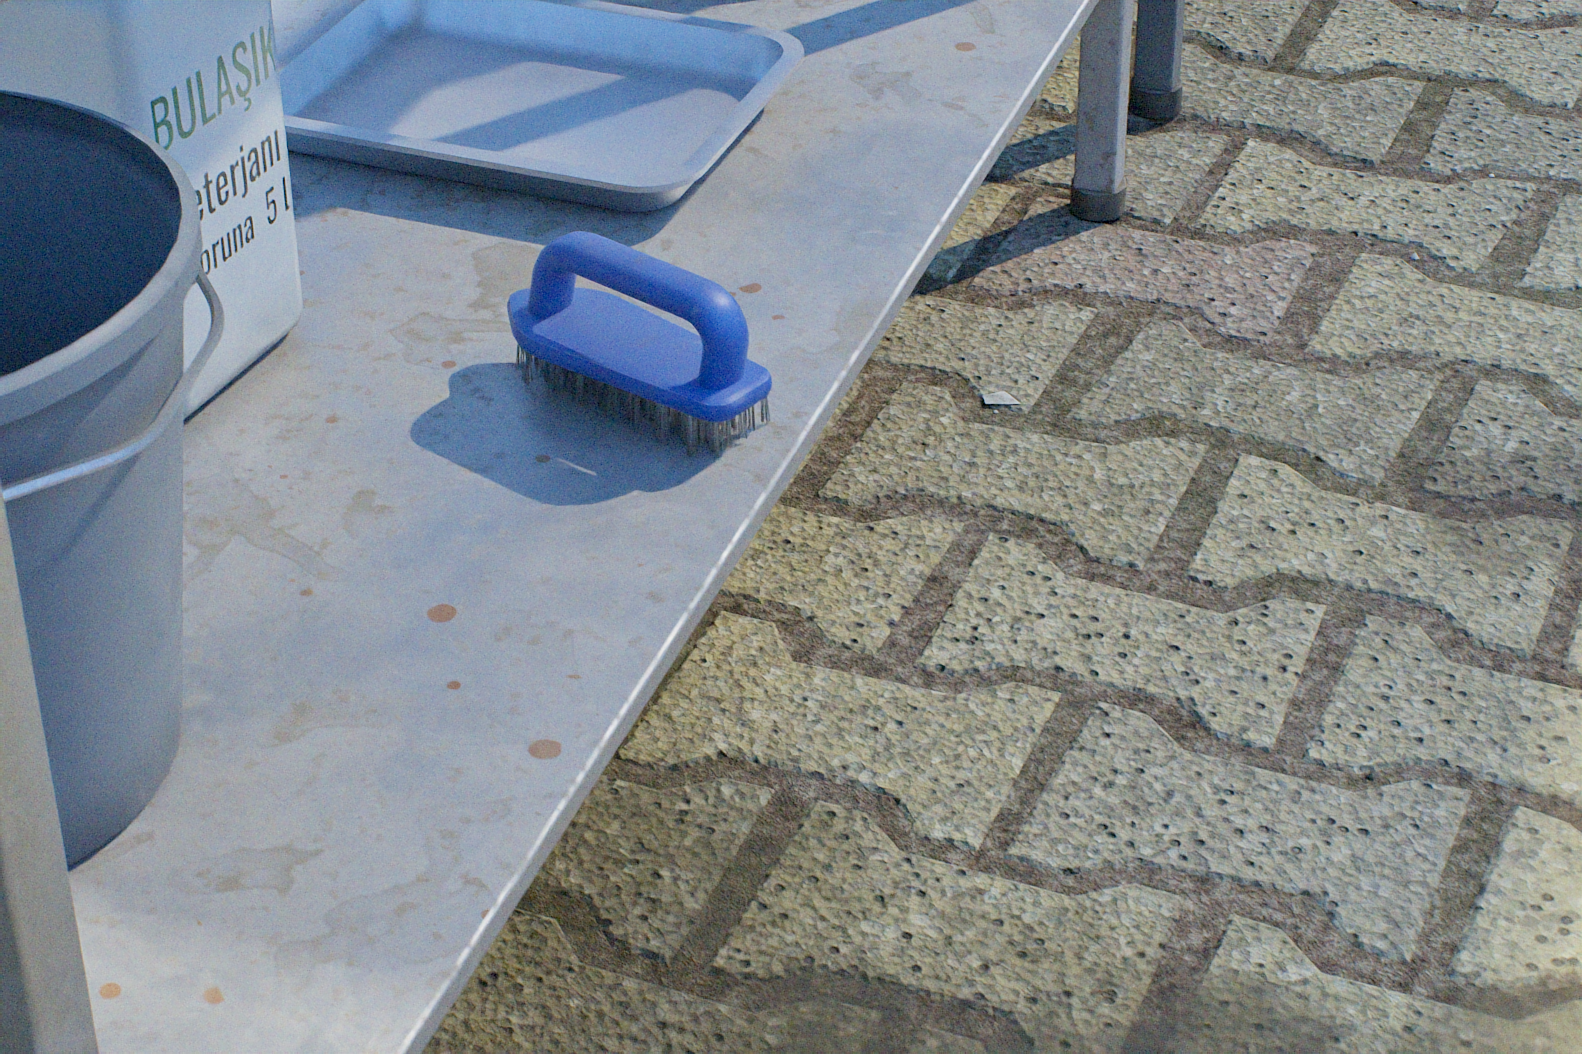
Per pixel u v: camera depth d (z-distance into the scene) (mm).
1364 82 2369
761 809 1652
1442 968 1541
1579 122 2312
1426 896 1582
